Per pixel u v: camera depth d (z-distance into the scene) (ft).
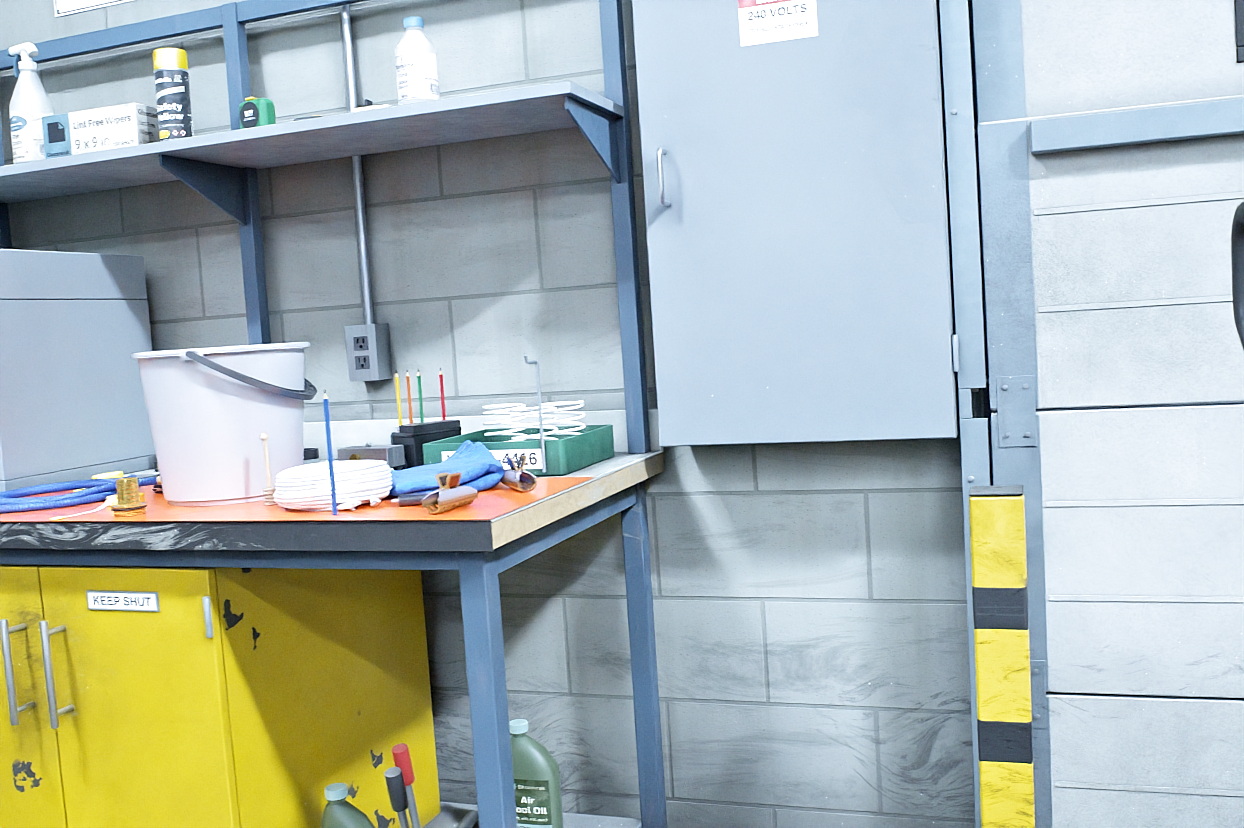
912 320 6.191
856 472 6.883
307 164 7.938
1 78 8.774
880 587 6.896
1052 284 6.060
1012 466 6.204
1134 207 5.895
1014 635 5.465
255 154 7.355
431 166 7.627
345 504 5.355
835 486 6.932
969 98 6.077
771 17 6.292
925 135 6.083
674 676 7.381
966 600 6.736
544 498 5.427
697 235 6.540
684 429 6.667
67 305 7.446
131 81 8.369
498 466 5.736
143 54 8.314
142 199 8.427
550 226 7.387
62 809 5.995
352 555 5.262
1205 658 5.971
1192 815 6.058
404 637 7.244
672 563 7.317
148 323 8.141
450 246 7.633
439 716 7.981
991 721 5.535
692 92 6.475
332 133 6.821
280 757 6.011
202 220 8.267
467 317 7.638
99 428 7.670
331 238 7.927
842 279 6.294
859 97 6.177
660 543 7.332
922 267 6.149
